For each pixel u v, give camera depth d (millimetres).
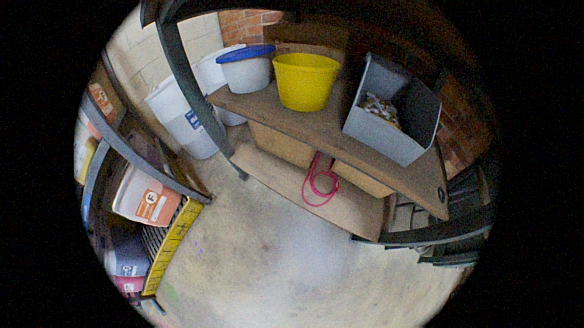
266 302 334
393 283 294
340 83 299
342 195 427
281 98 217
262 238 550
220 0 90
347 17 241
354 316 213
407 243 178
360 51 379
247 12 377
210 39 544
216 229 557
